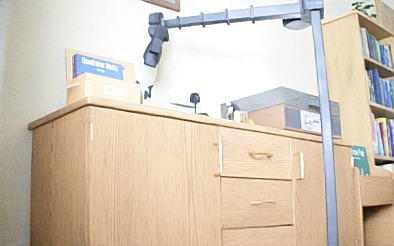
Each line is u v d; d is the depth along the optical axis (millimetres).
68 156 1308
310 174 1850
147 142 1349
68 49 1732
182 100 2038
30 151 1564
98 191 1212
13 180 1502
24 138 1558
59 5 1744
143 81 1953
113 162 1260
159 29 1817
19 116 1560
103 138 1253
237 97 2323
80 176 1237
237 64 2370
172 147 1407
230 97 2289
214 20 1861
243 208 1560
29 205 1523
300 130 1896
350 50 2782
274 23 2656
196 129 1485
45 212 1392
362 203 2125
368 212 2457
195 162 1456
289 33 2739
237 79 2348
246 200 1577
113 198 1238
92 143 1228
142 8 2021
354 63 2750
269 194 1661
